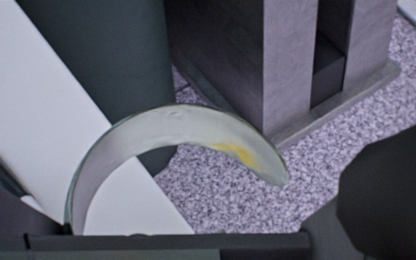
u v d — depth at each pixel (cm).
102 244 12.2
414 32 148.6
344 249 16.4
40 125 46.8
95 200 43.8
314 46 132.0
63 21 99.7
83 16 99.5
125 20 103.7
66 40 102.4
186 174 133.4
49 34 101.7
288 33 115.4
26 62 49.5
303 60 122.8
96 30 102.1
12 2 52.5
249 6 111.3
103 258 11.9
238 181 132.2
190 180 132.7
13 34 50.8
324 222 18.9
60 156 45.5
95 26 101.5
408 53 145.8
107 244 12.2
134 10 103.9
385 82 139.9
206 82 140.2
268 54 116.0
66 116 47.0
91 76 108.5
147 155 127.6
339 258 17.0
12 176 43.2
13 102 47.8
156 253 12.0
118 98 113.8
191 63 142.8
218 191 131.3
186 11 132.4
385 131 136.5
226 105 137.2
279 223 127.5
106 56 106.4
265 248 12.1
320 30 133.5
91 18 100.2
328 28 130.9
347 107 137.7
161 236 12.4
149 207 43.4
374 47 133.5
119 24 103.3
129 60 109.4
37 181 44.6
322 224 19.1
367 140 135.6
